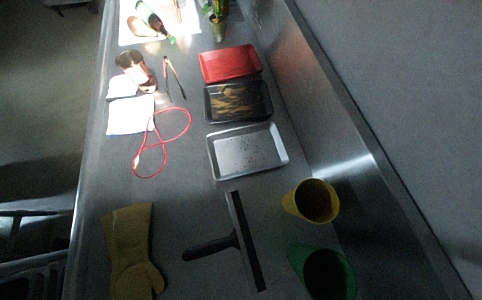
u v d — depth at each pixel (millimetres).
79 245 367
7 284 423
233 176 426
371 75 260
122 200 428
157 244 389
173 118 522
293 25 398
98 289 357
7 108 1612
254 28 683
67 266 348
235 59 617
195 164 464
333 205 307
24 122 1550
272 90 564
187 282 361
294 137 496
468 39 158
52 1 1957
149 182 445
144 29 629
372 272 306
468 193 179
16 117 1572
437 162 200
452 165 187
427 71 192
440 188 203
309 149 442
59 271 435
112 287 356
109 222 406
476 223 178
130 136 498
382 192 252
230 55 624
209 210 418
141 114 511
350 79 300
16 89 1702
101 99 534
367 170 271
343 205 350
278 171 456
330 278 299
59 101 1642
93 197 427
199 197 430
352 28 275
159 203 425
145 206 407
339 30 302
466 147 174
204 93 529
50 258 376
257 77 587
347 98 301
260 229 401
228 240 376
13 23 2114
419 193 226
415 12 192
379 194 258
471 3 152
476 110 162
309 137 429
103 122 517
